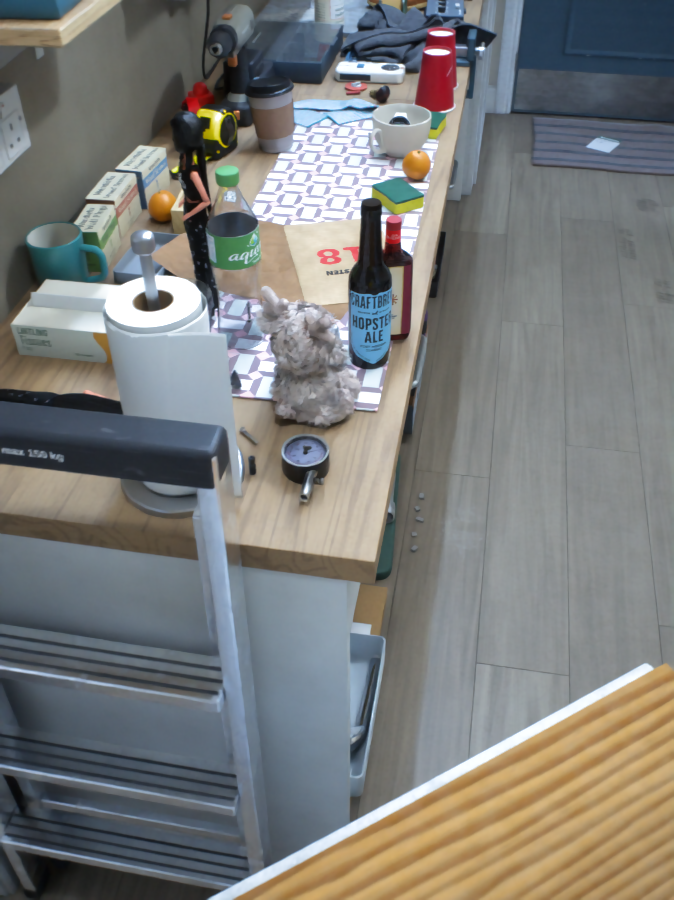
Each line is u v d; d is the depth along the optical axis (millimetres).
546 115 3979
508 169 3563
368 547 938
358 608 1855
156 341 840
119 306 858
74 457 789
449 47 1859
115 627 1101
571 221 3231
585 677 1795
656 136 3783
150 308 865
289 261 1371
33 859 1441
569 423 2386
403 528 2108
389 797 1612
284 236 1431
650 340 2668
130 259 1378
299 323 995
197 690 979
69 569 1035
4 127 1143
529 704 1751
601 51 3755
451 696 1767
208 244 1110
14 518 985
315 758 1233
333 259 1372
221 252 1097
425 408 2441
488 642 1862
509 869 751
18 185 1268
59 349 1187
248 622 1041
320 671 1083
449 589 1969
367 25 2121
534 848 764
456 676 1802
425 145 1693
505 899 732
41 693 1252
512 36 3771
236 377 1123
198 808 1131
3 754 1173
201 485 782
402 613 1922
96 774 1150
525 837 771
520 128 3872
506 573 2001
